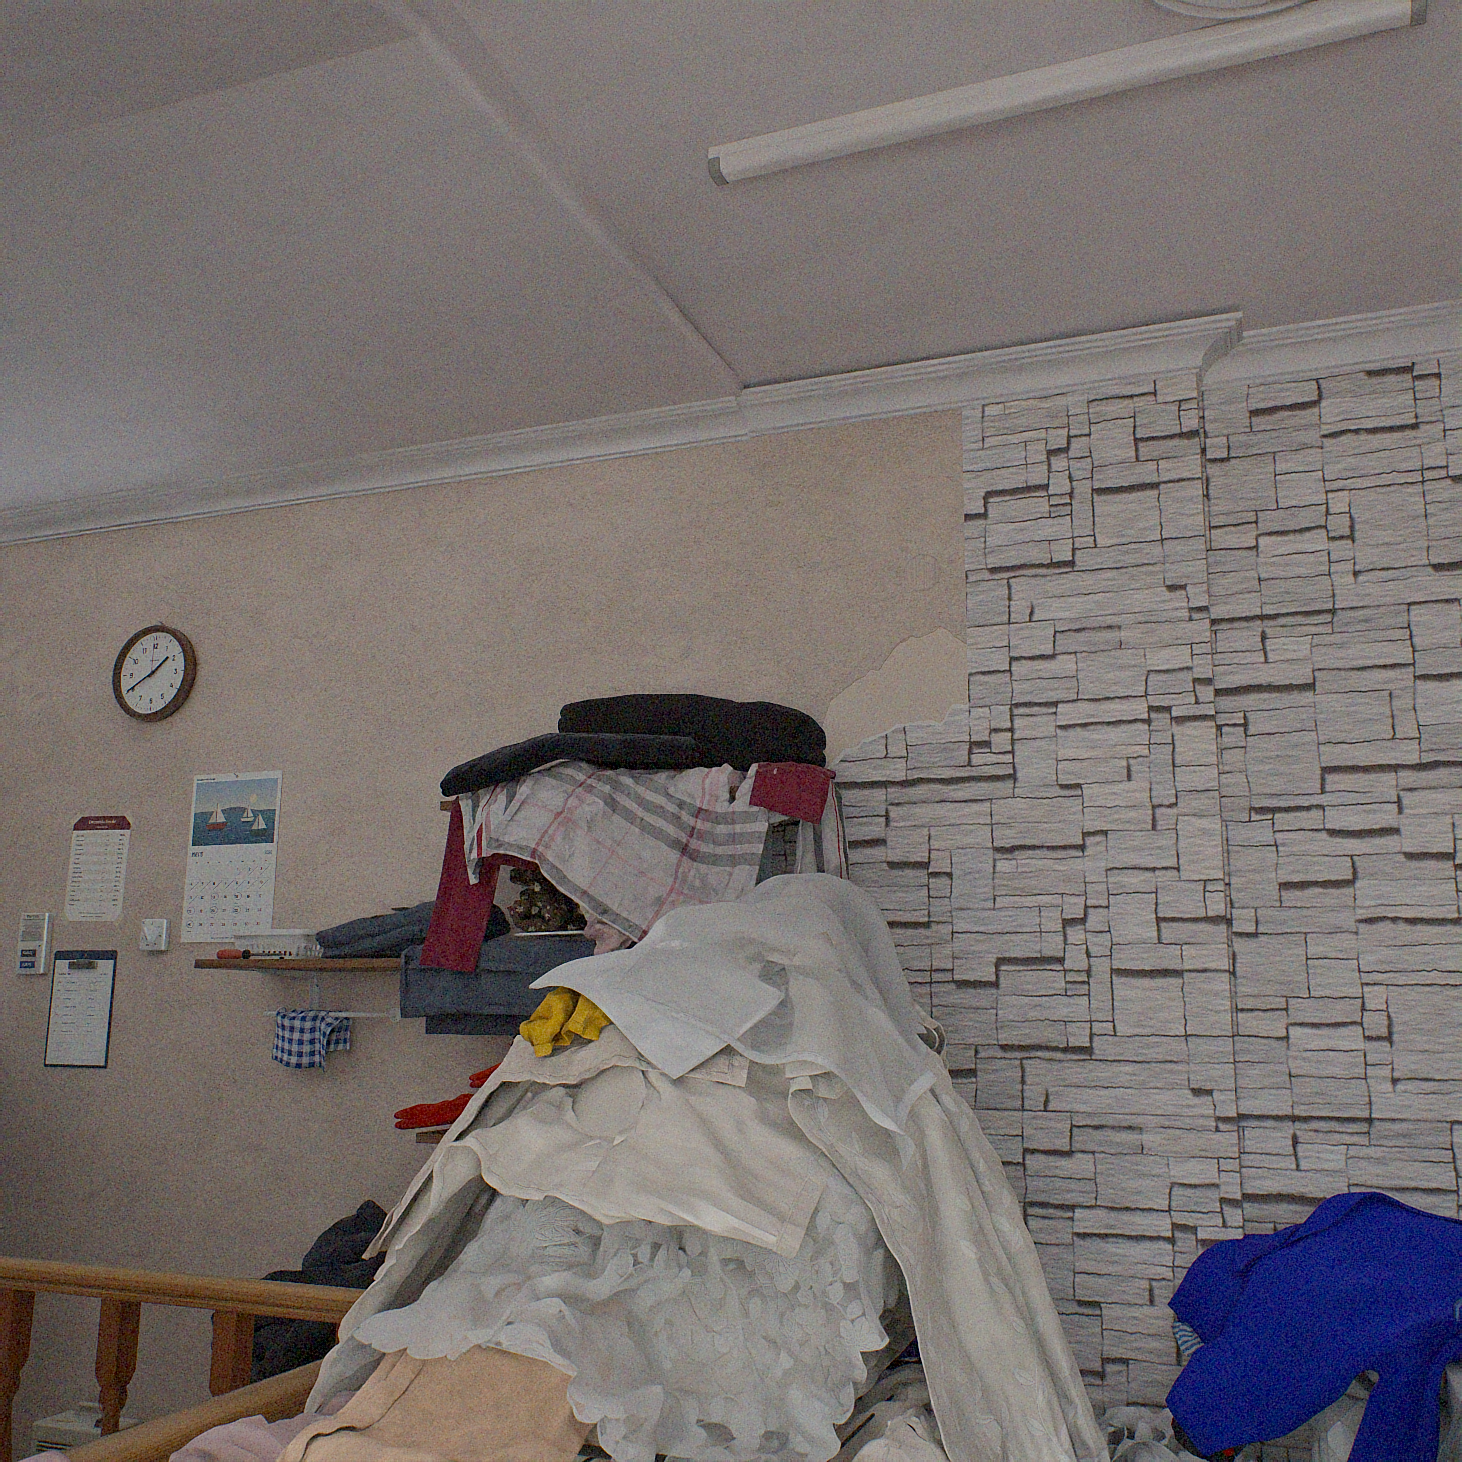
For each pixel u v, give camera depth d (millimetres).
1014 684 3121
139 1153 3744
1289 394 3128
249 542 3985
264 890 3747
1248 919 2964
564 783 3095
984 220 2738
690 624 3437
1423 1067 2799
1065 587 3119
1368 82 2343
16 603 4270
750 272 2935
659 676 3442
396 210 2590
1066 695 3076
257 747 3845
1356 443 3058
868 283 2958
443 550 3740
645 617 3486
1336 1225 2560
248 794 3823
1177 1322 2731
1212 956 2873
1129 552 3082
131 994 3848
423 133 2358
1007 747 3102
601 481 3602
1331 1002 2879
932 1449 1404
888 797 3179
